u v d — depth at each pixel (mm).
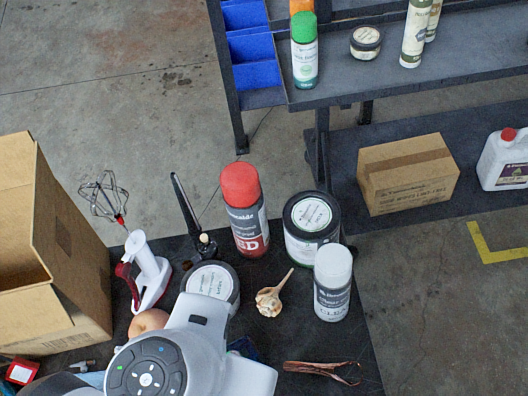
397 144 1899
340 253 804
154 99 2678
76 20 3115
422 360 1827
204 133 2517
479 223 2124
